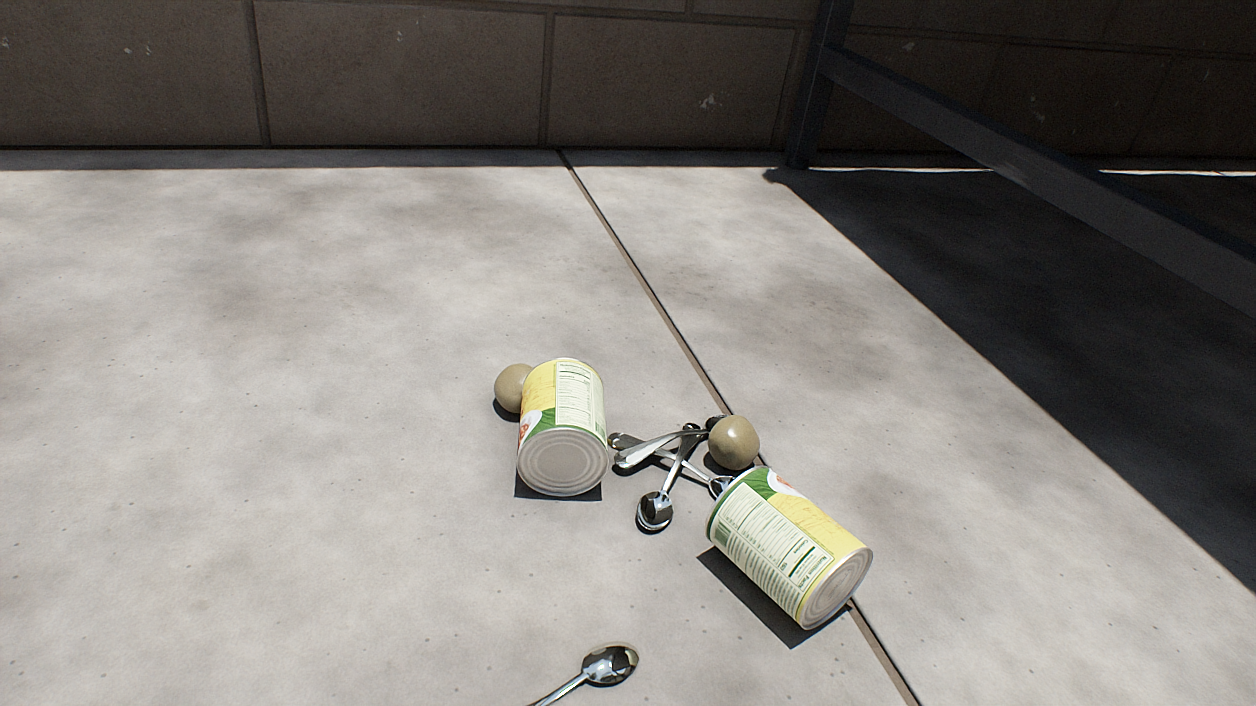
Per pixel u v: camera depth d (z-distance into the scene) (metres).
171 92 1.153
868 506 0.684
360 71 1.211
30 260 0.884
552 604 0.562
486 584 0.571
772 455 0.730
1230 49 1.655
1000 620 0.591
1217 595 0.636
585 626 0.549
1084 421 0.832
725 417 0.708
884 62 1.450
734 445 0.682
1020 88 1.564
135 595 0.529
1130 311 1.076
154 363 0.748
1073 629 0.591
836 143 1.524
